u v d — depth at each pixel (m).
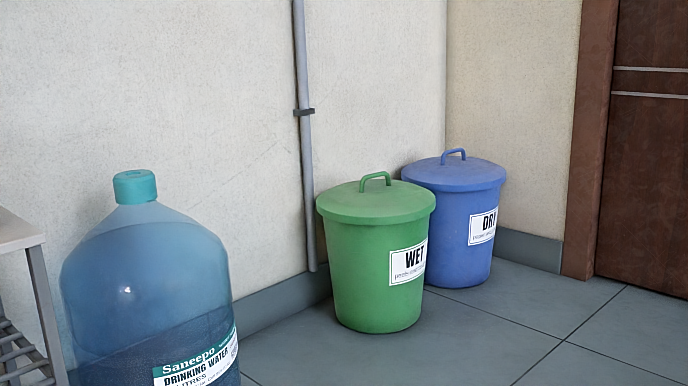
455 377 1.202
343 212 1.276
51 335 0.764
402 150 1.682
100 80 1.045
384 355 1.288
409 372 1.225
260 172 1.335
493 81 1.655
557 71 1.518
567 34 1.477
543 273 1.655
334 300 1.433
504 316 1.433
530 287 1.576
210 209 1.258
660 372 1.194
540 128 1.587
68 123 1.019
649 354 1.257
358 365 1.255
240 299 1.353
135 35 1.074
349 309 1.373
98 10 1.020
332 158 1.489
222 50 1.208
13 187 0.976
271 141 1.341
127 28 1.062
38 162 0.996
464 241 1.526
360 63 1.498
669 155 1.413
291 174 1.402
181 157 1.186
